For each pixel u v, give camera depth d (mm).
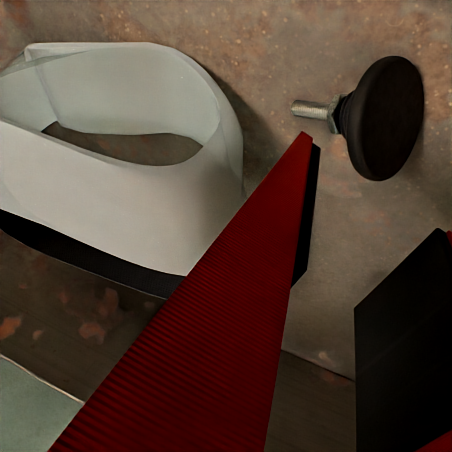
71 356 258
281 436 242
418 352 52
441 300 53
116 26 164
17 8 177
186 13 149
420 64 129
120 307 286
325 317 238
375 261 193
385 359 57
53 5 169
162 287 263
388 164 130
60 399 270
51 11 171
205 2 143
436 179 153
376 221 178
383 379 55
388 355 57
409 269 65
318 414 253
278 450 236
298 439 242
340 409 257
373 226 180
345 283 212
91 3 161
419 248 66
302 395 261
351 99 120
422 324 54
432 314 53
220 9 143
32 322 269
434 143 144
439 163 148
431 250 62
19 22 182
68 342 263
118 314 282
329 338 250
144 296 294
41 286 287
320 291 224
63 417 263
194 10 147
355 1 124
